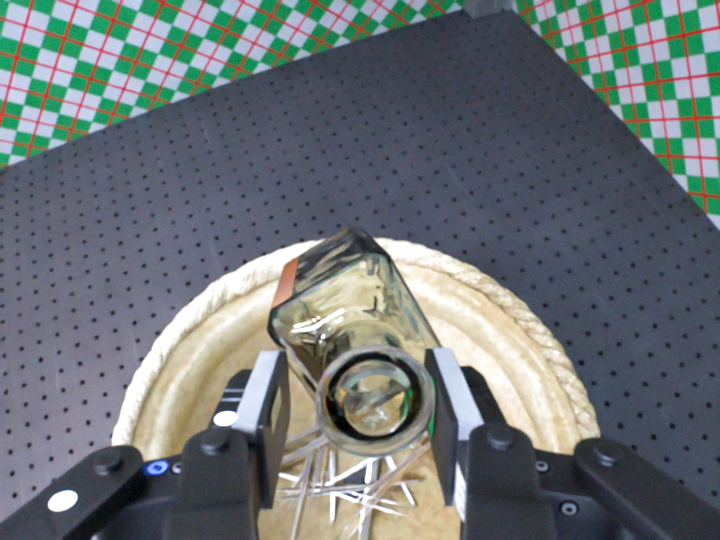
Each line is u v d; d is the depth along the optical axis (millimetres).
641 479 75
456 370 115
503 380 377
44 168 697
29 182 686
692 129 549
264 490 99
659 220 576
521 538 59
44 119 673
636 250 559
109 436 498
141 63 667
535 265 560
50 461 490
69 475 78
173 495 81
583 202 599
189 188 654
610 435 463
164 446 314
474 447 85
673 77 546
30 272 608
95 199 659
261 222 617
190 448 86
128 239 621
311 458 416
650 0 532
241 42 703
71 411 514
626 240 567
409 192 623
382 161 651
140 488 80
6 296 593
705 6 468
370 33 779
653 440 456
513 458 82
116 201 654
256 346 412
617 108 658
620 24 591
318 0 694
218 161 673
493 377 385
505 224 589
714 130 520
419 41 767
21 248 628
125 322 563
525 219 591
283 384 122
